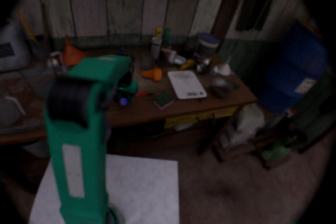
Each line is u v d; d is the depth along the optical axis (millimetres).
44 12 692
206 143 1354
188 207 1201
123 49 1003
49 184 593
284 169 1538
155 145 1265
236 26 1178
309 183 1451
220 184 1358
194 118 889
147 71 850
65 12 786
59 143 232
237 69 1628
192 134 1390
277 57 1264
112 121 657
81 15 827
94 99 216
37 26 782
